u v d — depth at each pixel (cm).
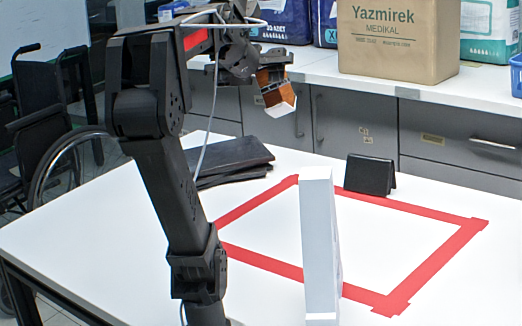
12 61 224.1
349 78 168.0
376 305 101.5
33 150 204.9
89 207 130.0
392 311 100.3
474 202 135.0
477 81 166.9
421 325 97.4
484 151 167.7
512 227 125.7
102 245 115.3
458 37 167.6
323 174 89.5
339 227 123.9
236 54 95.4
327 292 92.2
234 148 147.7
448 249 117.6
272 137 200.7
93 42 464.1
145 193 136.4
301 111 190.7
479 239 121.2
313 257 90.8
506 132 162.5
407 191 138.9
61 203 131.7
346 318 98.3
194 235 81.5
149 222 124.1
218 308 89.3
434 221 127.1
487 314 100.3
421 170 179.4
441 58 162.5
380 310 100.4
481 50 182.0
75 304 104.4
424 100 160.2
